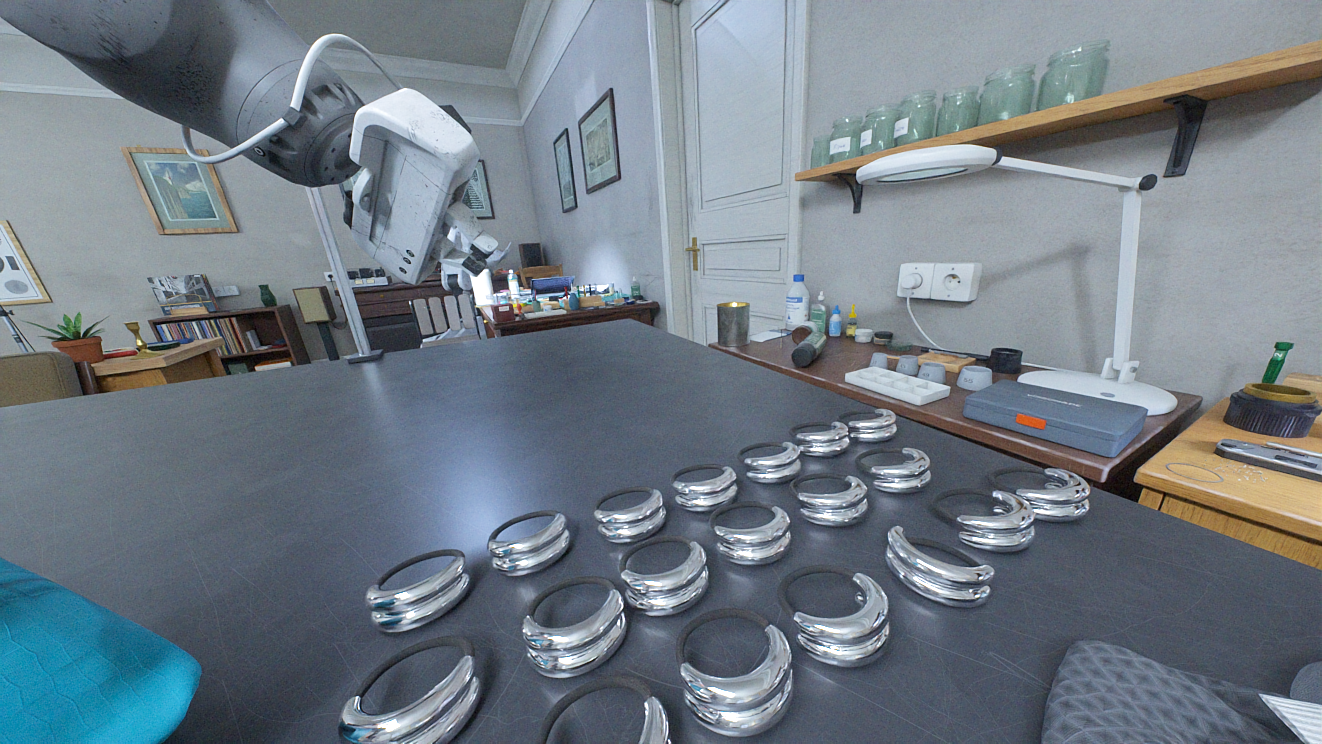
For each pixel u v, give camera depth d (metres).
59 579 0.289
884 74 0.987
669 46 1.832
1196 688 0.157
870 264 1.123
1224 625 0.202
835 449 0.372
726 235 1.831
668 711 0.181
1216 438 0.511
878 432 0.394
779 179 1.495
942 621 0.214
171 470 0.443
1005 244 0.845
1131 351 0.717
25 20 0.232
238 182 3.488
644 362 0.736
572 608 0.237
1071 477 0.286
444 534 0.309
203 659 0.221
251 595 0.263
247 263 3.640
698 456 0.397
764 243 1.644
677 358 0.747
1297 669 0.180
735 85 1.595
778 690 0.167
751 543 0.249
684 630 0.203
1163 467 0.460
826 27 1.094
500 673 0.202
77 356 1.482
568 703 0.175
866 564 0.254
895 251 1.054
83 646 0.134
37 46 2.858
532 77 3.673
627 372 0.683
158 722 0.139
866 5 0.991
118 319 3.360
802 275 1.265
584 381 0.651
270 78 0.292
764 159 1.540
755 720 0.165
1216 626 0.201
